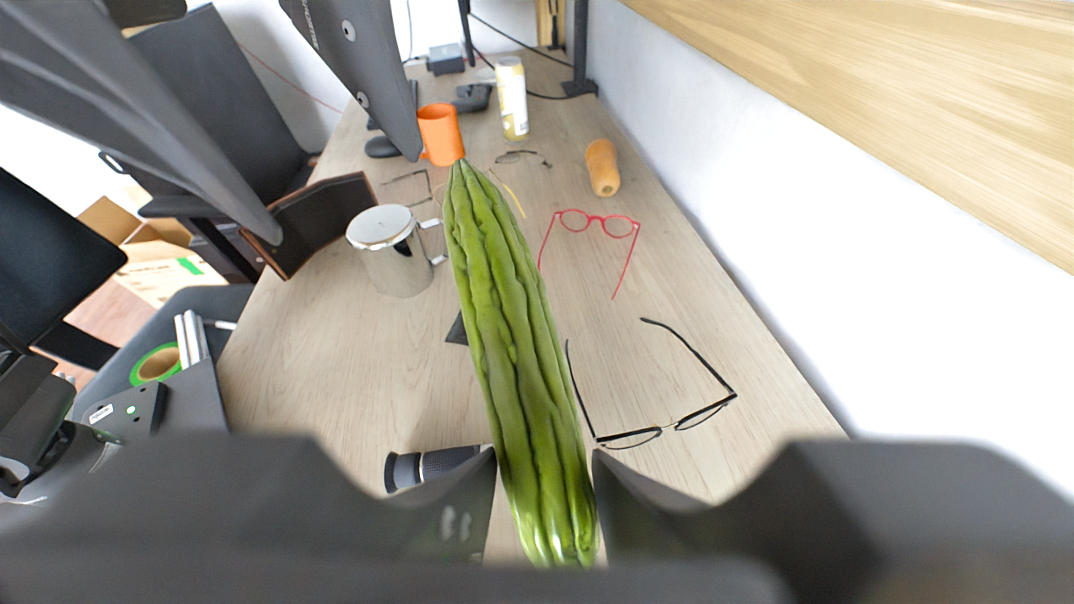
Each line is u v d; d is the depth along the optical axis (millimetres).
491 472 124
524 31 1289
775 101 399
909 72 236
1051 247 188
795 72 320
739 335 418
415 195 678
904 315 303
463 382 408
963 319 264
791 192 397
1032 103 186
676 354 408
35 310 729
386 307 494
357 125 921
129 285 1428
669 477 326
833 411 392
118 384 783
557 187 655
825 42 288
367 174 747
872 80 258
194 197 855
